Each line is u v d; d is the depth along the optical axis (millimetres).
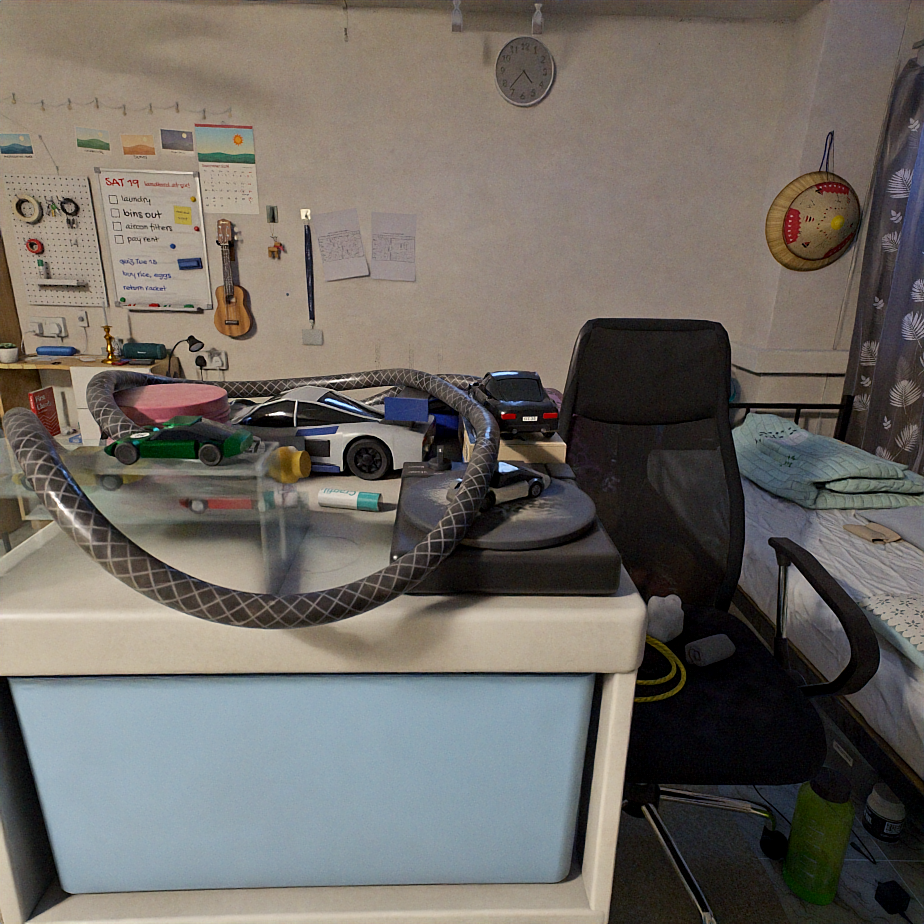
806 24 2759
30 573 400
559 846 445
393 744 412
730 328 3246
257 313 3152
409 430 569
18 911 429
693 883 1328
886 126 2663
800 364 2976
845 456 2296
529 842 443
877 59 2665
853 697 1521
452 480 463
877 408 2786
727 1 2654
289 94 2867
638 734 1173
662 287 3173
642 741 1163
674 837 1573
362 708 402
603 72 2877
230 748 409
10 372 2988
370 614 366
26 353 3181
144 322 3150
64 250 3019
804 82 2758
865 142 2758
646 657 1364
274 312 3153
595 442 1557
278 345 3203
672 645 1408
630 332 1486
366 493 500
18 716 399
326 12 2777
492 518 399
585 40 2838
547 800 432
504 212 3043
